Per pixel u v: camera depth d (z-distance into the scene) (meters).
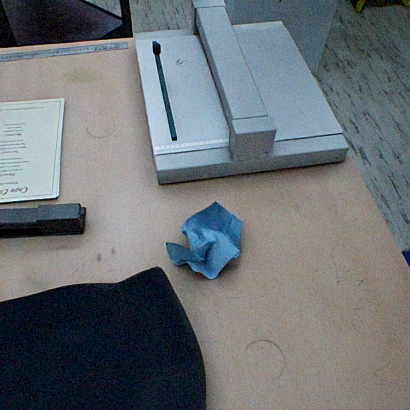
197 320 0.676
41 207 0.741
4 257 0.735
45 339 0.630
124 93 1.001
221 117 0.882
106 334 0.634
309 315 0.685
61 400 0.584
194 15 1.017
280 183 0.848
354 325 0.677
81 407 0.579
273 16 2.217
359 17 3.003
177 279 0.717
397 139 2.279
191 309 0.686
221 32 0.942
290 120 0.882
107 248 0.750
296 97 0.926
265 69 0.983
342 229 0.786
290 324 0.675
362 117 2.377
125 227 0.777
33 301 0.630
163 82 0.925
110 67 1.059
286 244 0.764
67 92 0.999
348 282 0.722
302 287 0.714
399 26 2.945
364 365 0.640
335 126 0.874
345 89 2.521
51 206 0.743
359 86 2.541
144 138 0.914
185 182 0.844
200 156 0.819
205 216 0.748
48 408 0.579
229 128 0.863
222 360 0.639
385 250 0.761
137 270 0.726
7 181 0.826
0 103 0.960
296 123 0.877
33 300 0.630
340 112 2.398
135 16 2.942
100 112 0.960
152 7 3.017
